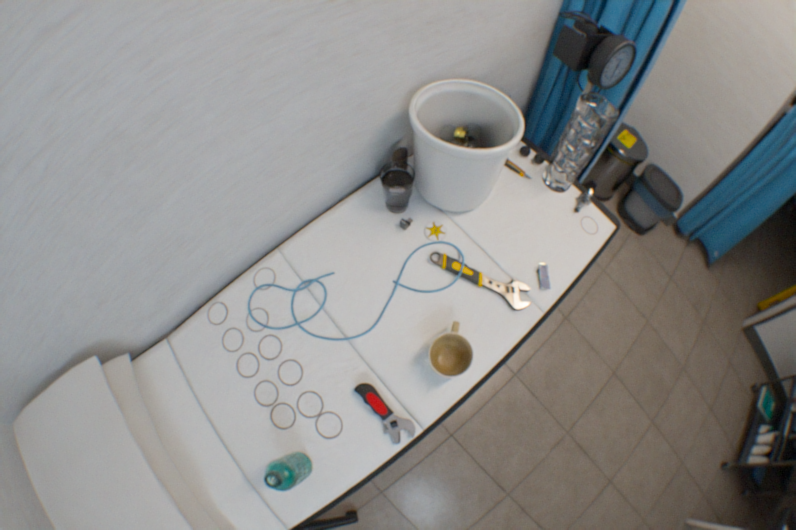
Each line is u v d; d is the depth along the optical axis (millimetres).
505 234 801
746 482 986
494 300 738
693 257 1611
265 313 730
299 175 695
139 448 444
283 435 629
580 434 1276
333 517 1166
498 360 687
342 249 788
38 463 322
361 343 705
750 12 436
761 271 1566
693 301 1499
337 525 1065
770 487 892
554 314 1498
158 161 418
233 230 671
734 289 1517
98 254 429
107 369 543
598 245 790
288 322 722
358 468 605
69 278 398
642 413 1286
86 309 470
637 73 768
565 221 817
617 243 1644
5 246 249
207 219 591
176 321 733
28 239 286
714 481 1057
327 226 813
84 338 504
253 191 632
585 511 1125
